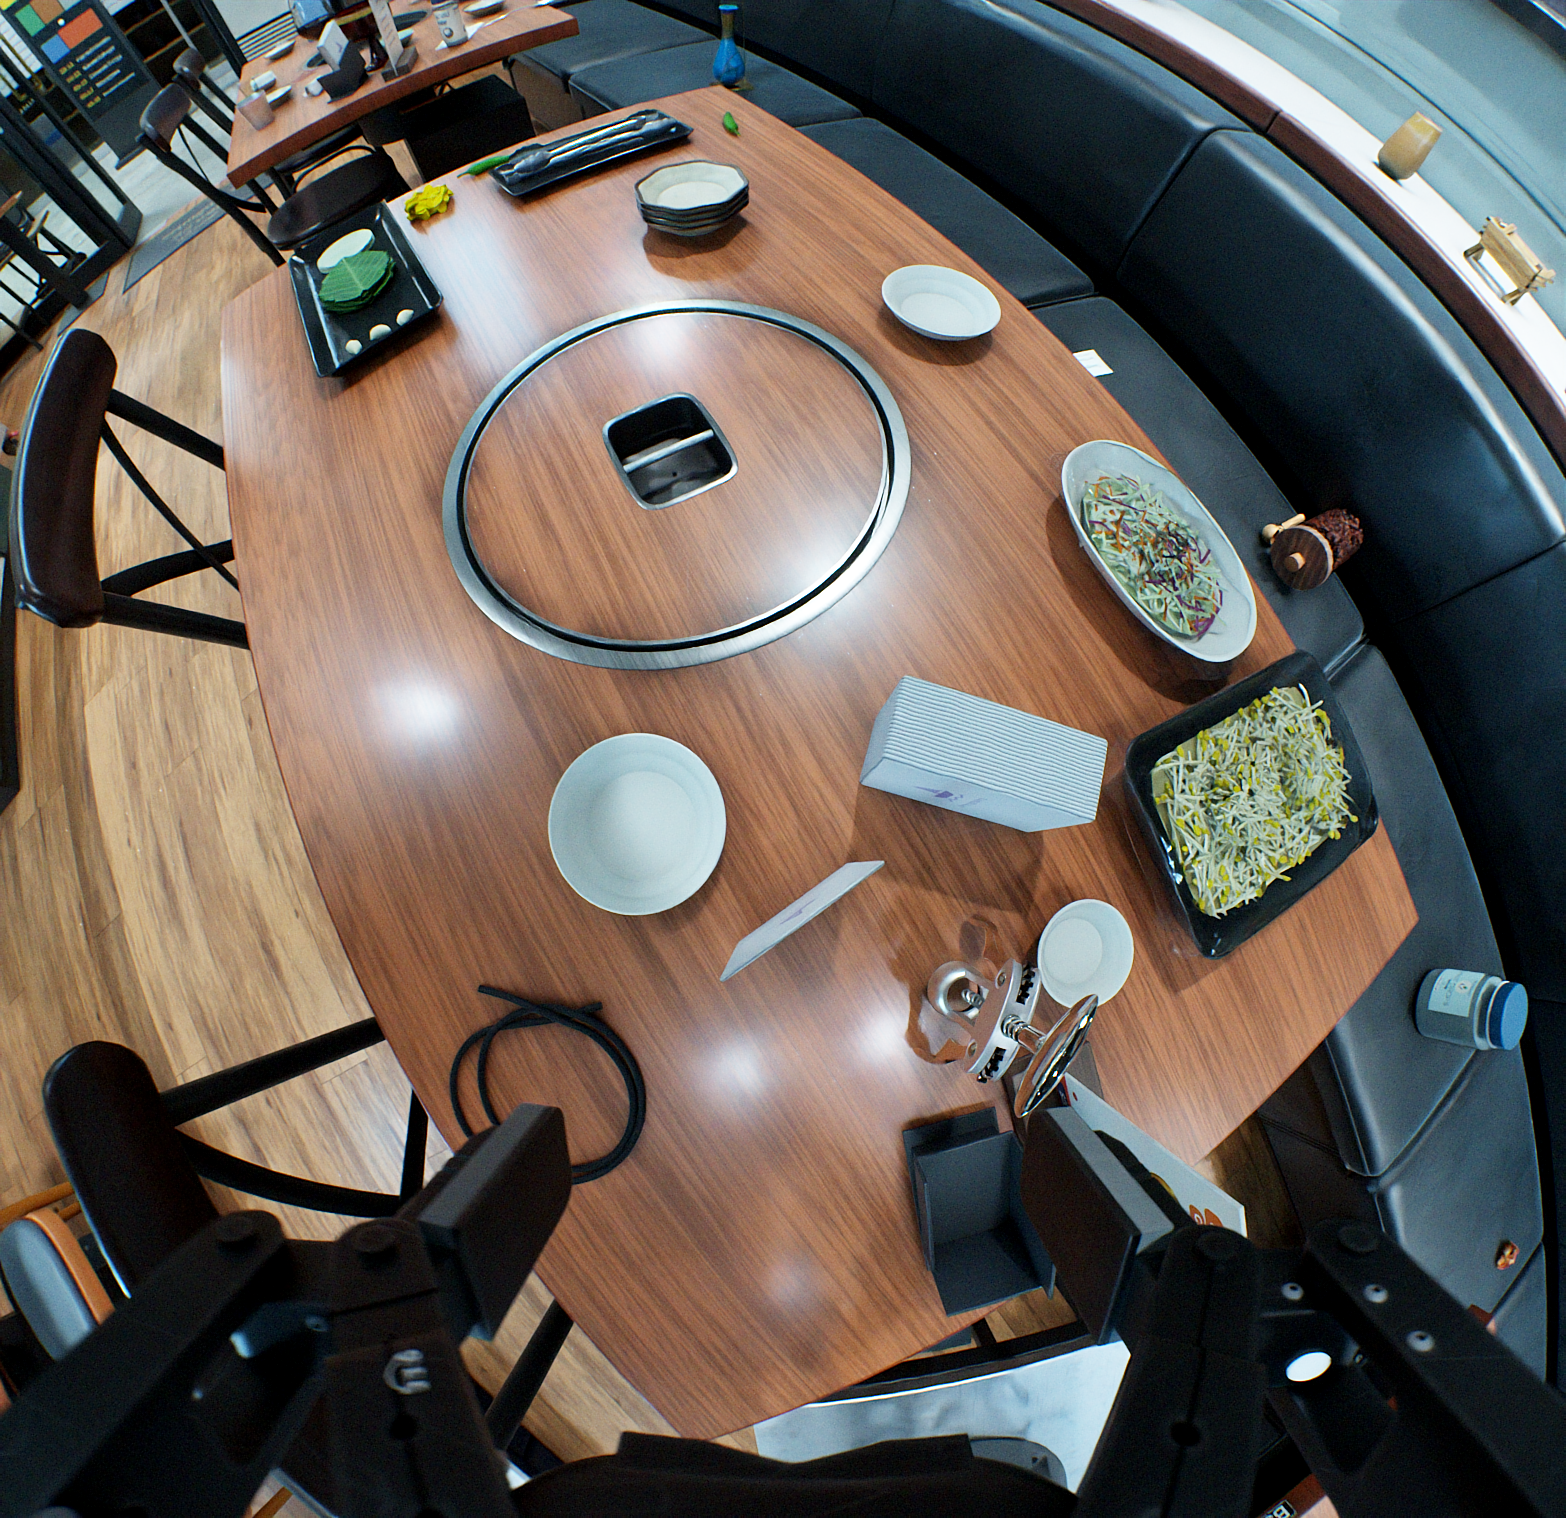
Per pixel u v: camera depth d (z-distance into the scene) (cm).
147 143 40.9
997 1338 96.6
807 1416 34.9
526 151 46.5
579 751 38.4
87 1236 81.5
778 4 81.2
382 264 43.2
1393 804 69.8
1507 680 55.3
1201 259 64.9
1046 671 40.7
